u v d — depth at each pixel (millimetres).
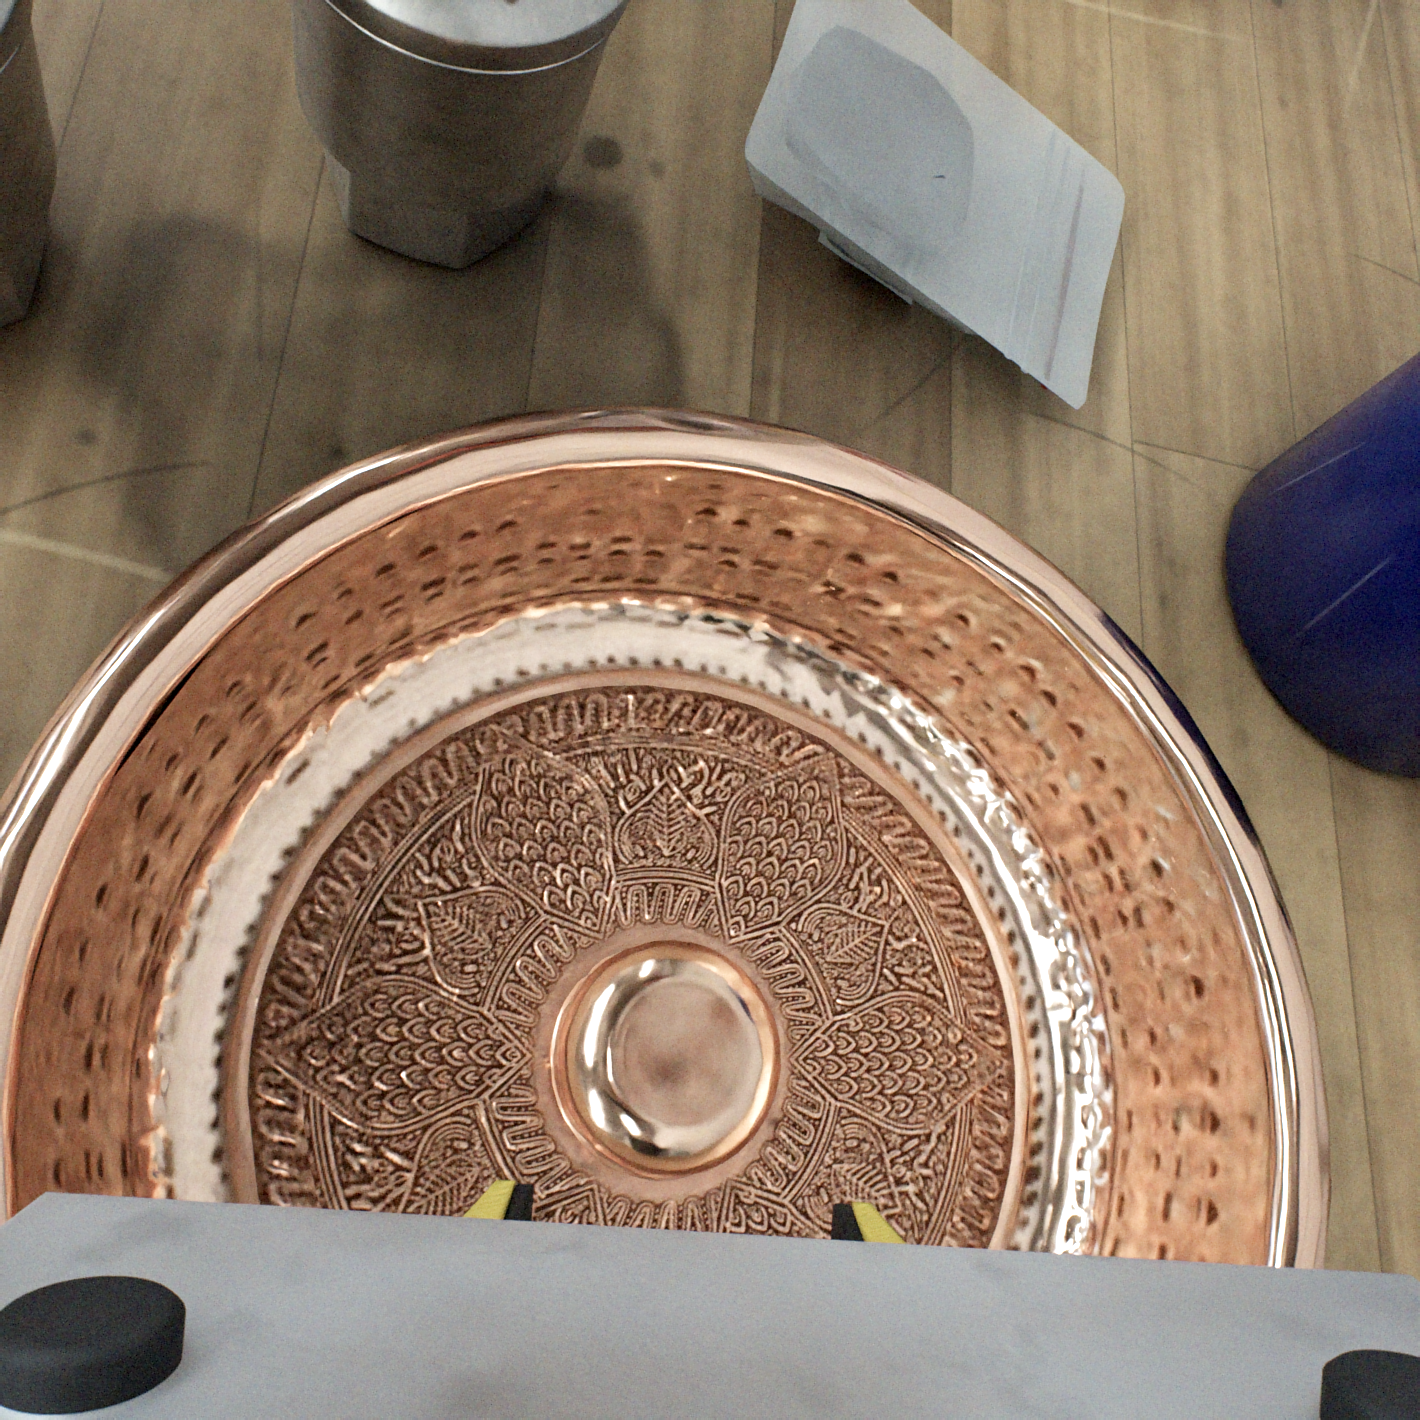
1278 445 297
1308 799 267
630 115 271
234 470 222
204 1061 191
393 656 212
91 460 215
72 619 206
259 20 252
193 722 179
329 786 209
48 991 160
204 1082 190
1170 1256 204
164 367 224
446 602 211
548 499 203
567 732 224
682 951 209
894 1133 218
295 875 202
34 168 192
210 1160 187
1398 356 318
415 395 237
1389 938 262
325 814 207
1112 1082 225
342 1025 198
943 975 230
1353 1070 250
